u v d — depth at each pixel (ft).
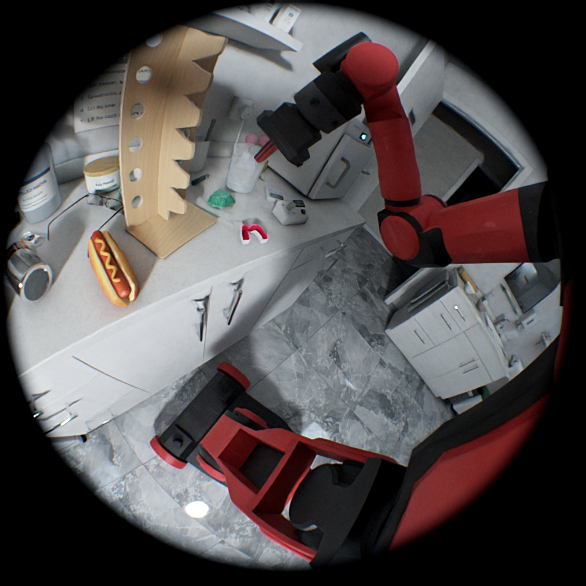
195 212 1.255
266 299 2.517
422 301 4.784
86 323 0.587
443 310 4.149
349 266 7.151
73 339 0.516
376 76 0.423
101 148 0.957
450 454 0.187
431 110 3.026
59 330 0.488
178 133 0.676
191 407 2.291
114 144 1.033
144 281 0.847
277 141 0.887
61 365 0.542
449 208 0.687
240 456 1.000
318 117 0.695
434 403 4.964
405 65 1.834
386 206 0.936
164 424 2.347
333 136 1.566
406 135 0.628
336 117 0.689
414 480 0.216
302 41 1.078
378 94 0.567
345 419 3.687
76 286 0.630
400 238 0.866
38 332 0.407
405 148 0.668
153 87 0.436
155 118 0.587
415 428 4.117
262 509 0.528
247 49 0.976
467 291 3.679
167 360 1.699
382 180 0.854
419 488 0.174
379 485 0.338
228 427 1.192
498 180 4.448
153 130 0.633
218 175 1.720
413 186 0.774
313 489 0.522
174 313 1.153
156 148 0.736
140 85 0.377
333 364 4.446
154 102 0.508
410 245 0.828
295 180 2.090
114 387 1.204
